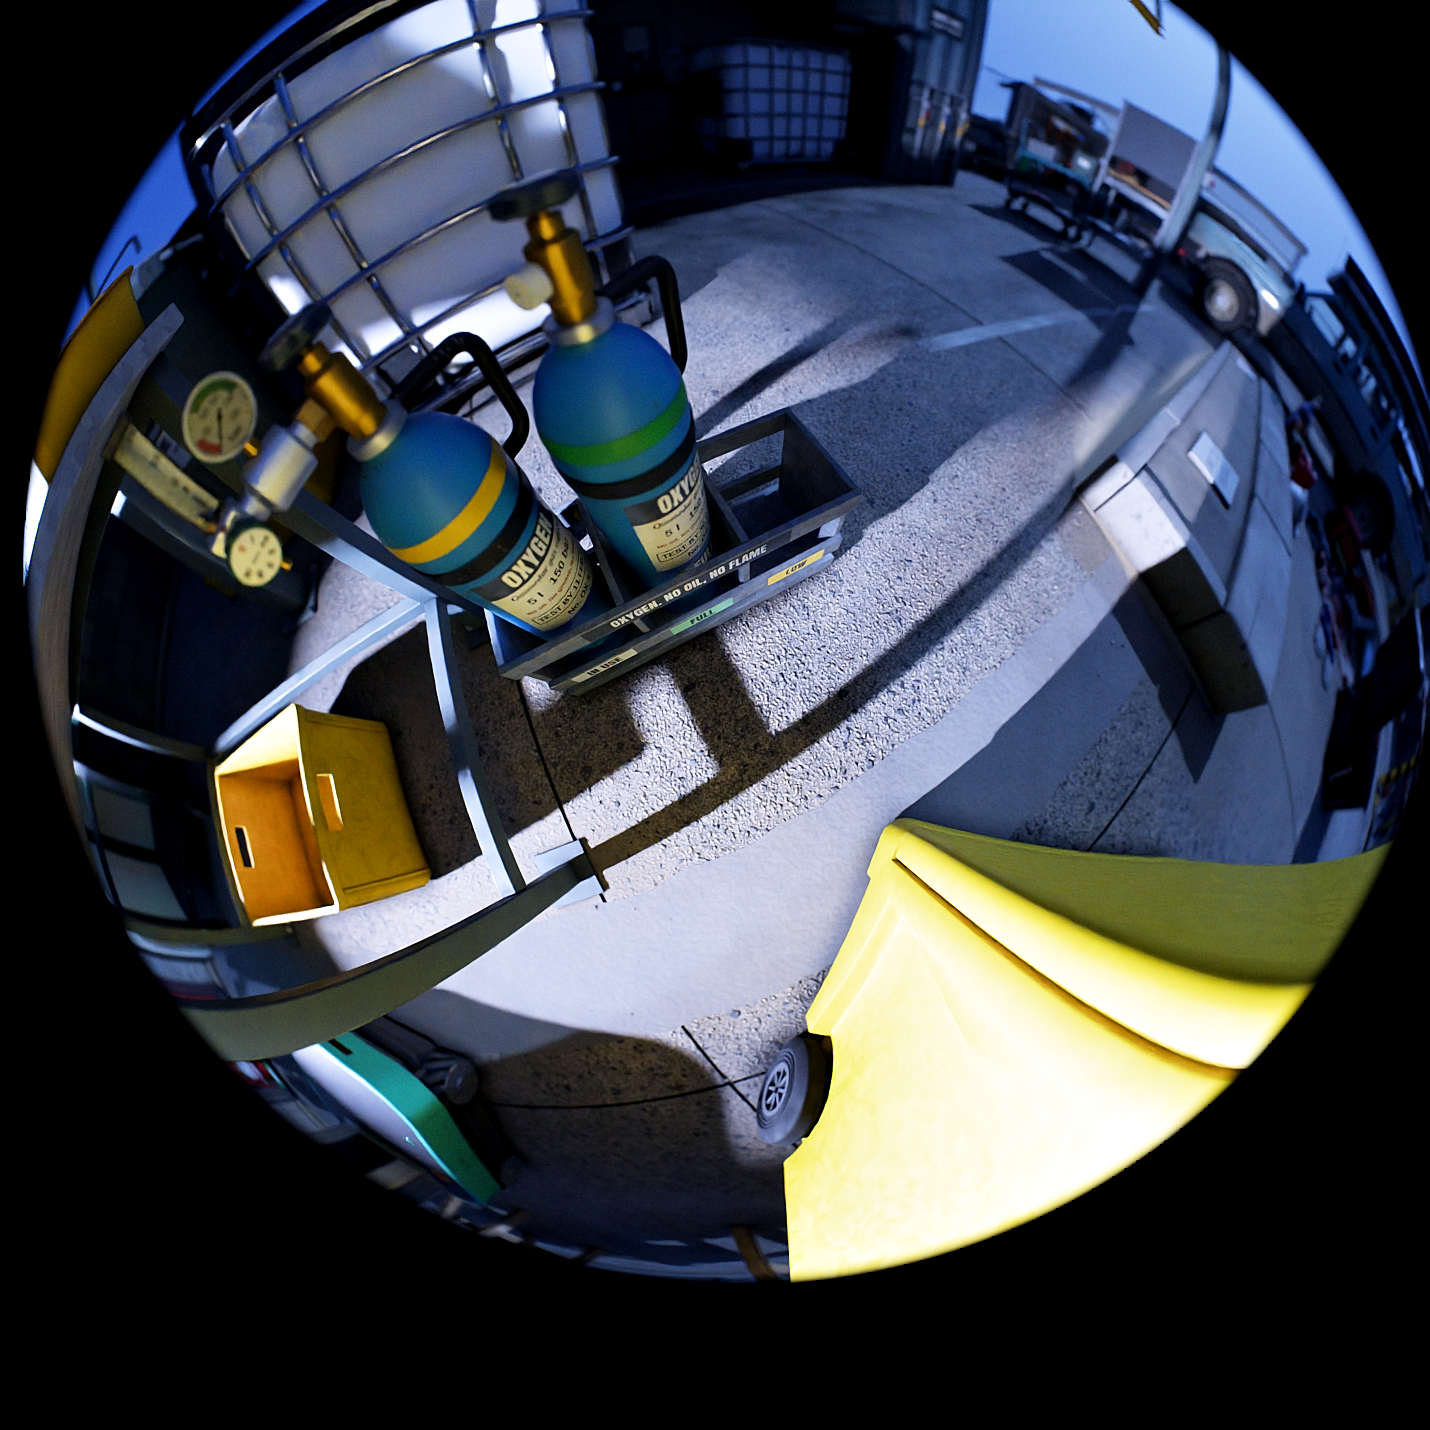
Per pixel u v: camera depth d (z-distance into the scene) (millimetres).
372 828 405
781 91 1593
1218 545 544
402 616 520
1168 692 543
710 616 642
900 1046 198
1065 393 952
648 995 396
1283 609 406
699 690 624
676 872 496
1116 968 78
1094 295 1417
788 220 1583
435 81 235
